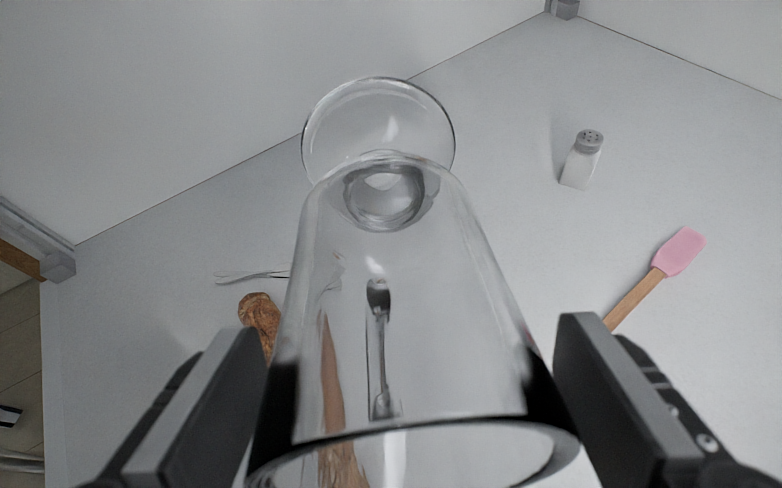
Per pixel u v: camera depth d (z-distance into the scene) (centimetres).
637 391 6.4
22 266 127.7
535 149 72.4
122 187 71.8
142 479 5.8
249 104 74.6
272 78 73.7
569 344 8.3
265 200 74.2
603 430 7.0
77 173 66.1
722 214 59.1
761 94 72.8
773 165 63.1
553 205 64.4
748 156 64.8
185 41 62.1
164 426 6.4
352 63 80.9
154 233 73.1
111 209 73.3
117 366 57.9
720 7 72.0
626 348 7.9
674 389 6.9
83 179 67.3
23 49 52.5
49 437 53.3
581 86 81.3
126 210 75.1
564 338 8.6
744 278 52.9
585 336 7.7
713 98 73.9
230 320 59.9
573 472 42.8
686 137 69.1
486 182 69.3
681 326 50.3
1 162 59.4
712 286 52.8
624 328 51.1
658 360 48.3
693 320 50.5
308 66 76.1
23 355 154.6
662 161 66.7
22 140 59.0
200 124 72.0
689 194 62.0
